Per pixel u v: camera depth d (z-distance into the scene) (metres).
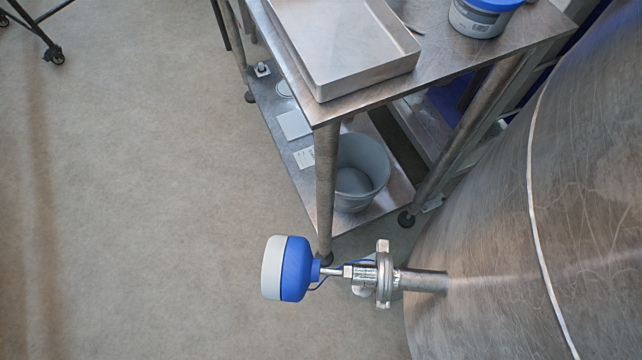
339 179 1.151
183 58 1.680
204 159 1.416
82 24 1.784
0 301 1.153
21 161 1.402
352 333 1.120
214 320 1.133
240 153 1.432
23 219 1.287
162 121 1.503
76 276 1.193
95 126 1.487
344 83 0.404
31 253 1.228
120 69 1.642
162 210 1.310
